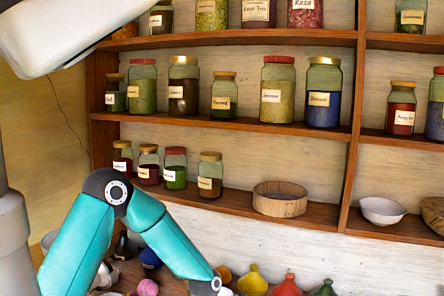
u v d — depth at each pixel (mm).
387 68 741
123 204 472
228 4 887
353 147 680
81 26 122
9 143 744
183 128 1046
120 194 467
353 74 785
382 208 789
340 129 740
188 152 1058
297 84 858
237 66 921
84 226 422
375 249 854
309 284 972
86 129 1026
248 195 954
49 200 898
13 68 144
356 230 711
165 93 1047
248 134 954
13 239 132
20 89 755
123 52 1087
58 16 114
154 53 1032
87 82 982
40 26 111
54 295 368
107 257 1161
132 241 1172
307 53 826
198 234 1117
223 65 939
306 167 899
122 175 488
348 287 915
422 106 720
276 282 1024
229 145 989
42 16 110
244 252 1051
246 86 923
